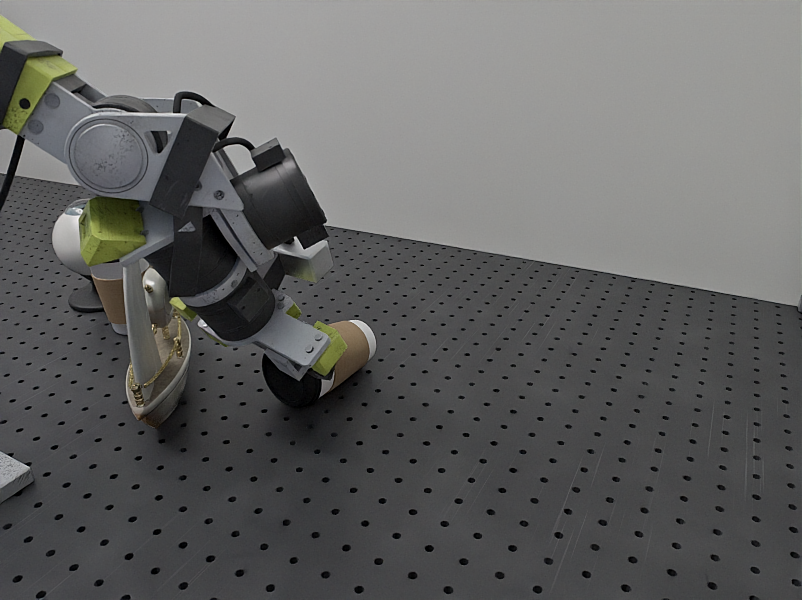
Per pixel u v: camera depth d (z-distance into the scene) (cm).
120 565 39.7
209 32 98.8
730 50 67.1
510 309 74.0
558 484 46.7
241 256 40.7
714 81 69.0
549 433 52.4
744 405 55.6
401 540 41.8
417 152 90.1
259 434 52.5
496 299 76.6
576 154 79.6
